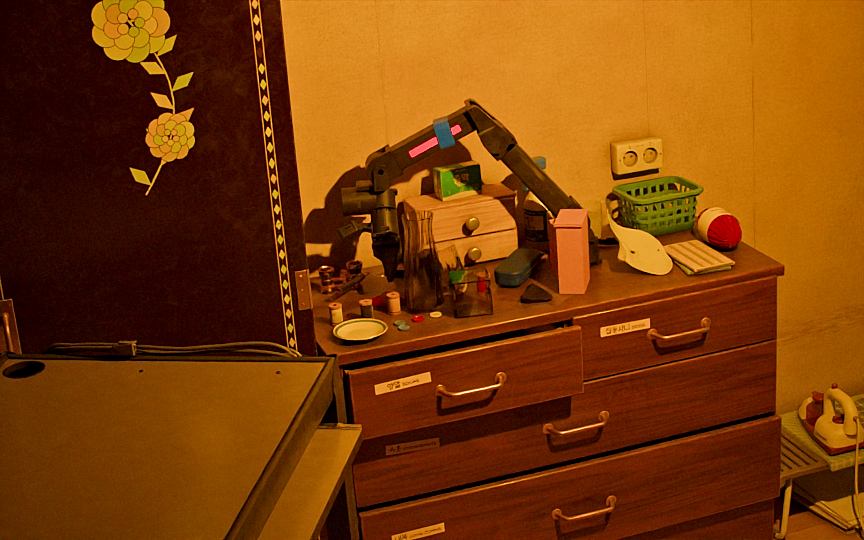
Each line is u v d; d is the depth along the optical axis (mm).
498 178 3424
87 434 2079
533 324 3018
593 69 3422
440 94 3320
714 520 3304
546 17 3348
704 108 3545
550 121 3425
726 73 3537
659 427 3181
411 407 2911
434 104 3322
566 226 3060
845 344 3886
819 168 3700
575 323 3039
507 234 3327
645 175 3544
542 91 3397
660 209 3392
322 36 3196
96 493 1905
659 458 3174
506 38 3332
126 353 2325
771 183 3666
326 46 3205
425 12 3254
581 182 3495
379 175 3144
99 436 2070
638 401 3144
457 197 3306
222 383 2220
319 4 3173
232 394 2179
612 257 3308
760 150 3629
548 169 3458
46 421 2129
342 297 3197
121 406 2164
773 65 3573
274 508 2022
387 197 3175
